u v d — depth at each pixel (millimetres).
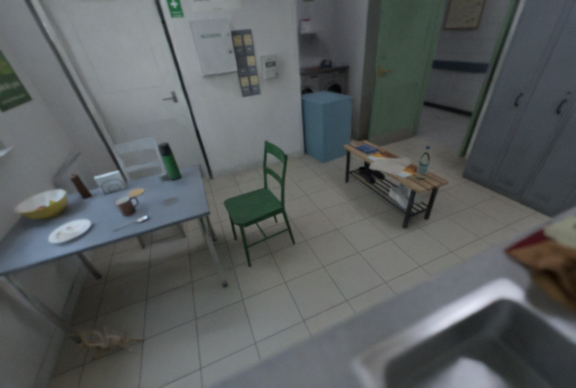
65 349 1569
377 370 560
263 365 589
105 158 2701
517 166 2312
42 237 1343
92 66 2366
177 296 1829
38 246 1283
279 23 2704
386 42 2915
